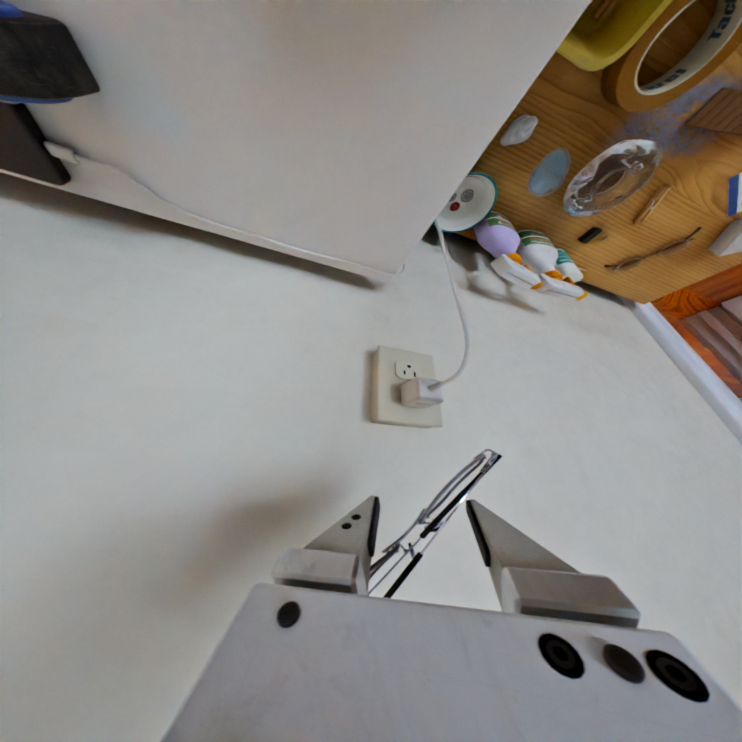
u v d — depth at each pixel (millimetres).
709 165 402
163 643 139
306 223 268
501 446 297
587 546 263
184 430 196
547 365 427
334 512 201
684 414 503
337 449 229
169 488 175
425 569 201
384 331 335
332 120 188
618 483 331
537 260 475
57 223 256
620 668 51
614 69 296
